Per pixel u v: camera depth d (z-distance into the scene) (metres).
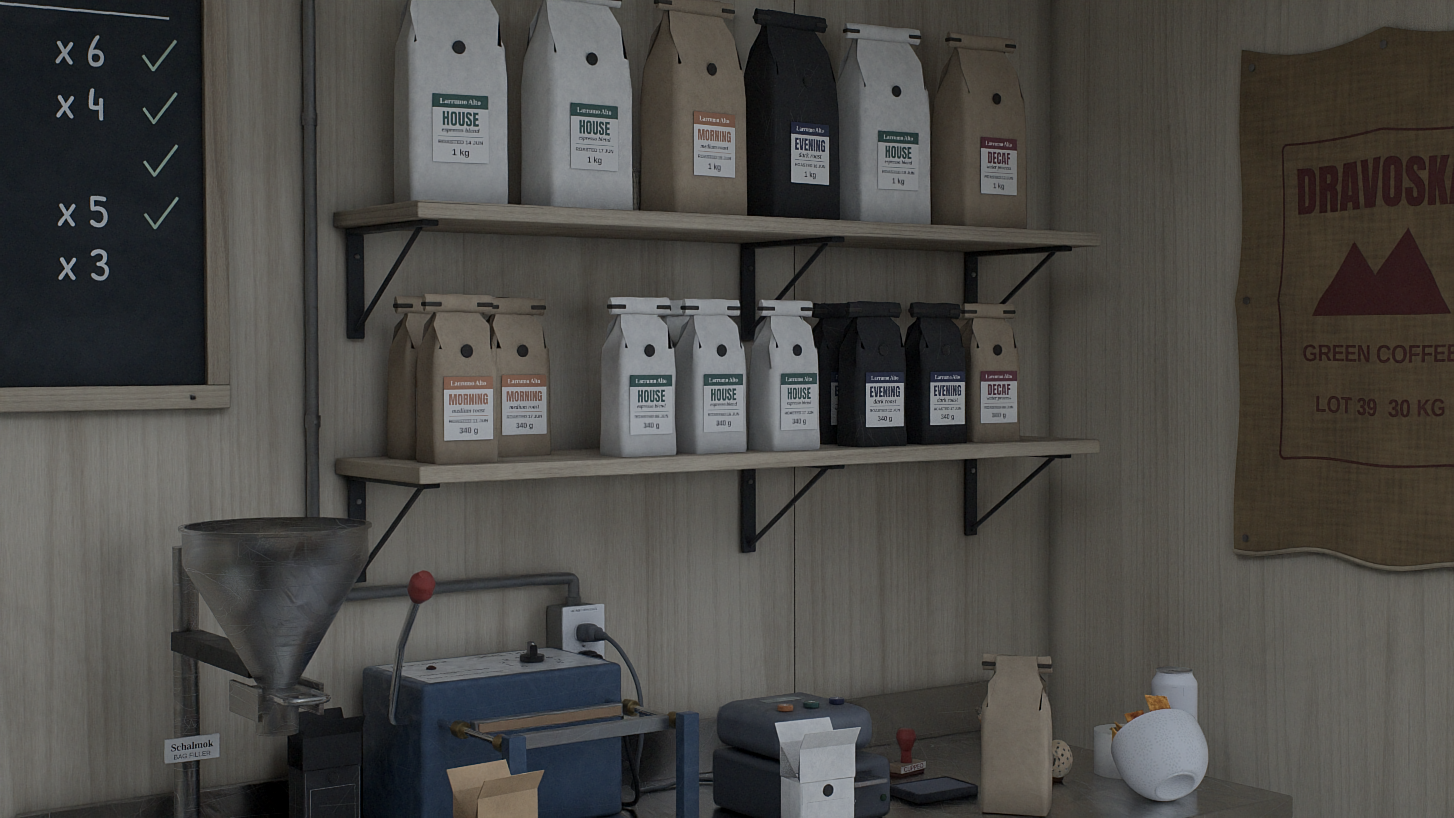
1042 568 3.376
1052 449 3.028
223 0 2.478
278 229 2.548
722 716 2.703
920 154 2.960
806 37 2.866
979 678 3.295
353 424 2.616
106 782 2.433
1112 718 3.268
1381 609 2.832
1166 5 3.144
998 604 3.317
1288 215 2.944
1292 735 2.966
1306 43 2.922
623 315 2.624
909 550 3.197
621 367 2.600
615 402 2.609
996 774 2.678
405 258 2.655
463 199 2.511
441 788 2.460
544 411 2.644
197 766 2.414
